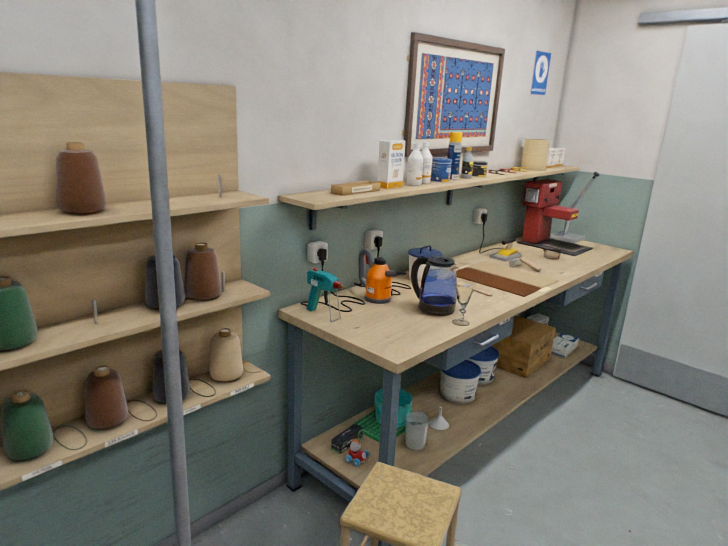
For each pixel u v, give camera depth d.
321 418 2.677
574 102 3.632
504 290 2.634
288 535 2.289
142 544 2.085
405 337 2.074
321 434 2.602
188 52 1.741
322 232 2.368
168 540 2.162
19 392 1.543
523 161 3.373
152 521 2.092
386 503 1.787
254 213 2.081
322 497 2.513
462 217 3.156
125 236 1.721
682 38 3.149
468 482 2.657
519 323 3.456
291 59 2.031
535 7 3.166
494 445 2.953
